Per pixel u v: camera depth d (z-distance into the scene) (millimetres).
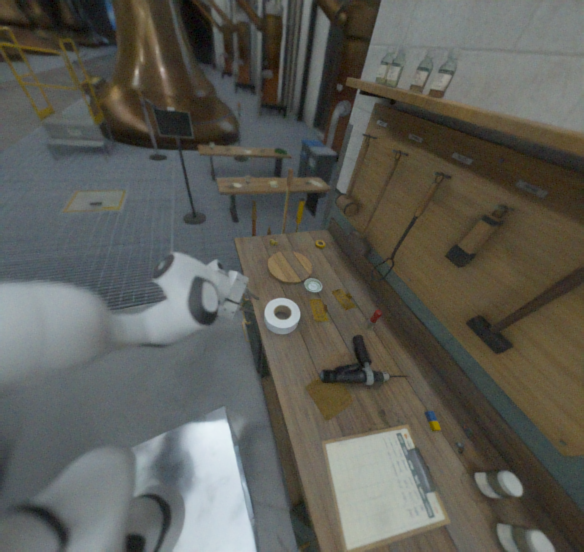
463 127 695
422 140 804
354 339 914
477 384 780
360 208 1190
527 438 667
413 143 840
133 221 2705
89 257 2209
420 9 759
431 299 874
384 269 1123
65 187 2985
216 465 628
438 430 726
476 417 773
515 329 635
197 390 1492
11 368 197
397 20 844
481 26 615
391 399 793
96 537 288
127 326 406
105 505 305
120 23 3917
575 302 519
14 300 205
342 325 990
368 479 623
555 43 499
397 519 575
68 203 2741
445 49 707
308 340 912
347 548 528
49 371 230
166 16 3968
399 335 997
